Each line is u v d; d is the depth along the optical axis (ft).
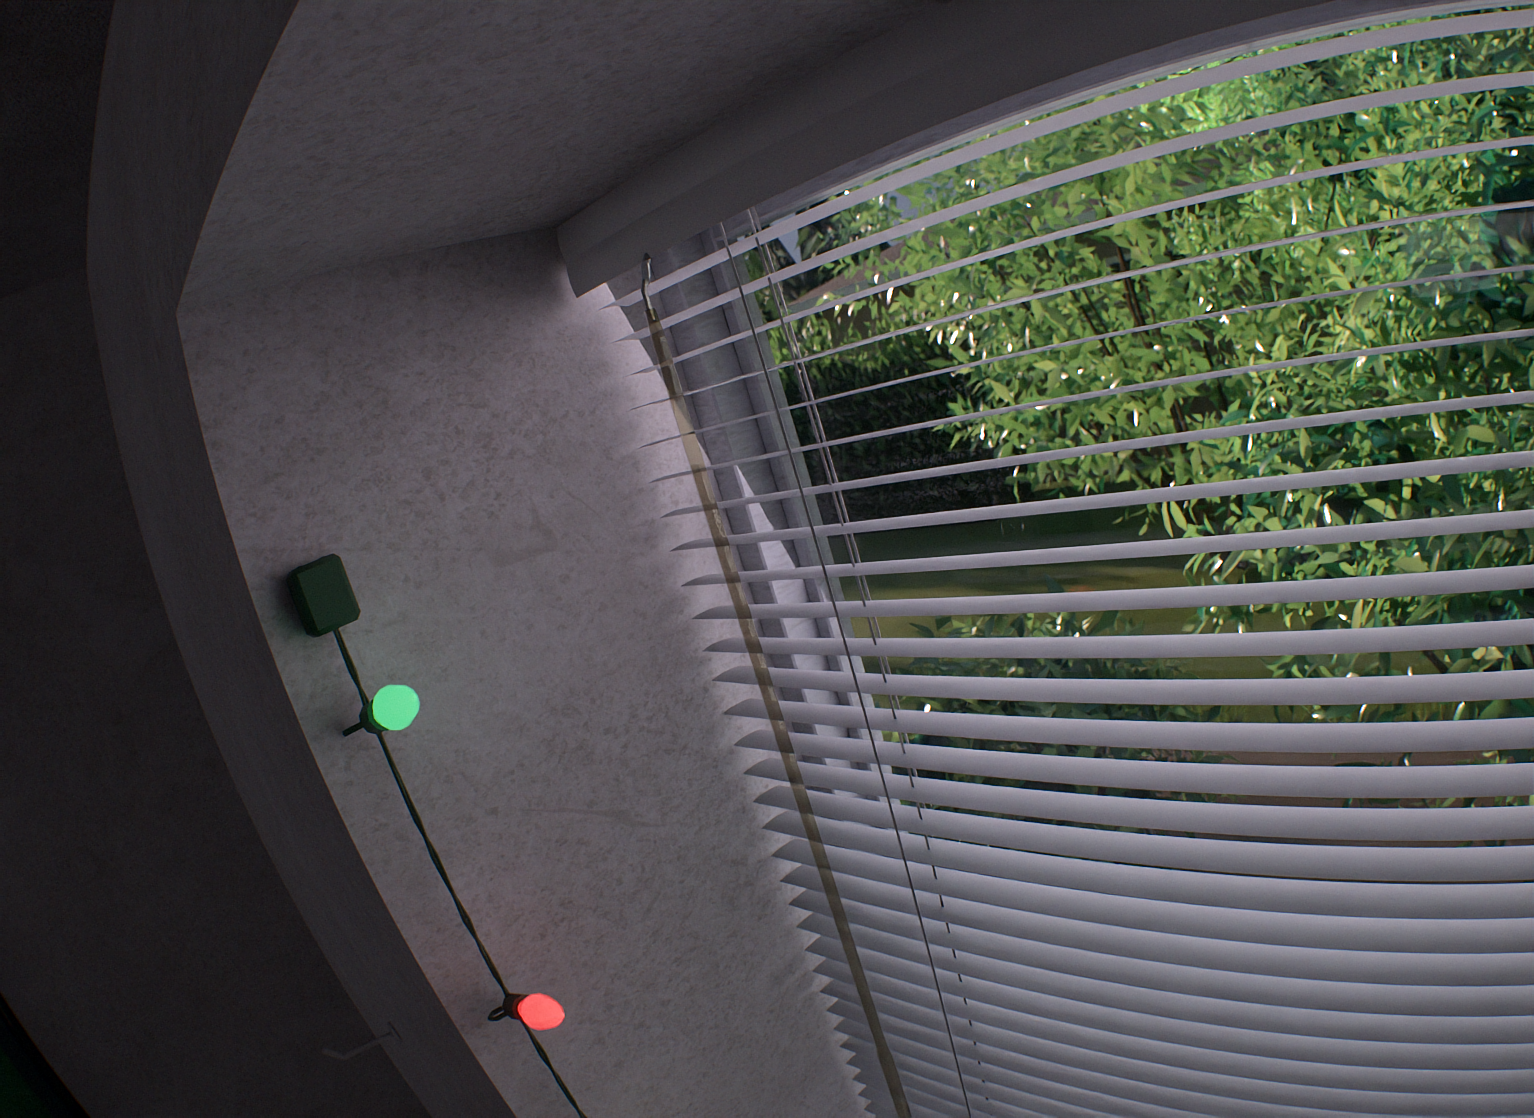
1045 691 1.274
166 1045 2.941
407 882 1.368
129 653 3.158
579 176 1.356
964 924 1.535
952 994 1.623
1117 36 0.799
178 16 0.830
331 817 1.395
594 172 1.361
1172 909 1.249
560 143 1.152
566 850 1.587
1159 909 1.263
